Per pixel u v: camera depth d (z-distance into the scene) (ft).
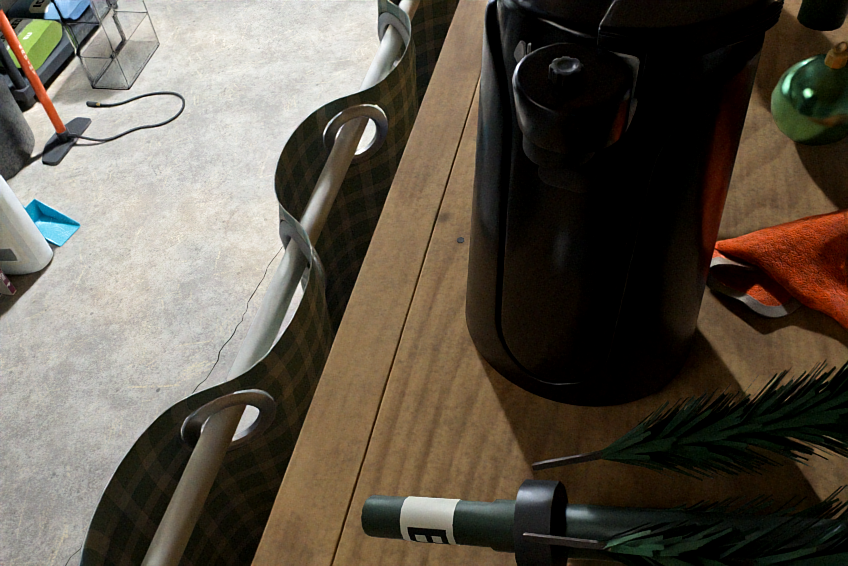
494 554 1.170
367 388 1.381
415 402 1.354
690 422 0.916
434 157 1.778
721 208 1.077
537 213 1.045
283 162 1.994
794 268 1.438
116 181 8.073
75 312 6.929
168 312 6.849
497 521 1.052
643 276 1.079
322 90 8.858
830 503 1.067
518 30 0.892
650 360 1.239
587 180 0.937
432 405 1.348
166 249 7.365
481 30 2.107
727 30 0.810
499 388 1.360
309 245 1.763
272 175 7.953
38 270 7.270
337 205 2.362
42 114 8.953
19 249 7.001
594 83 0.773
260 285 6.978
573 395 1.299
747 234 1.511
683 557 0.840
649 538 0.849
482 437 1.300
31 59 9.017
